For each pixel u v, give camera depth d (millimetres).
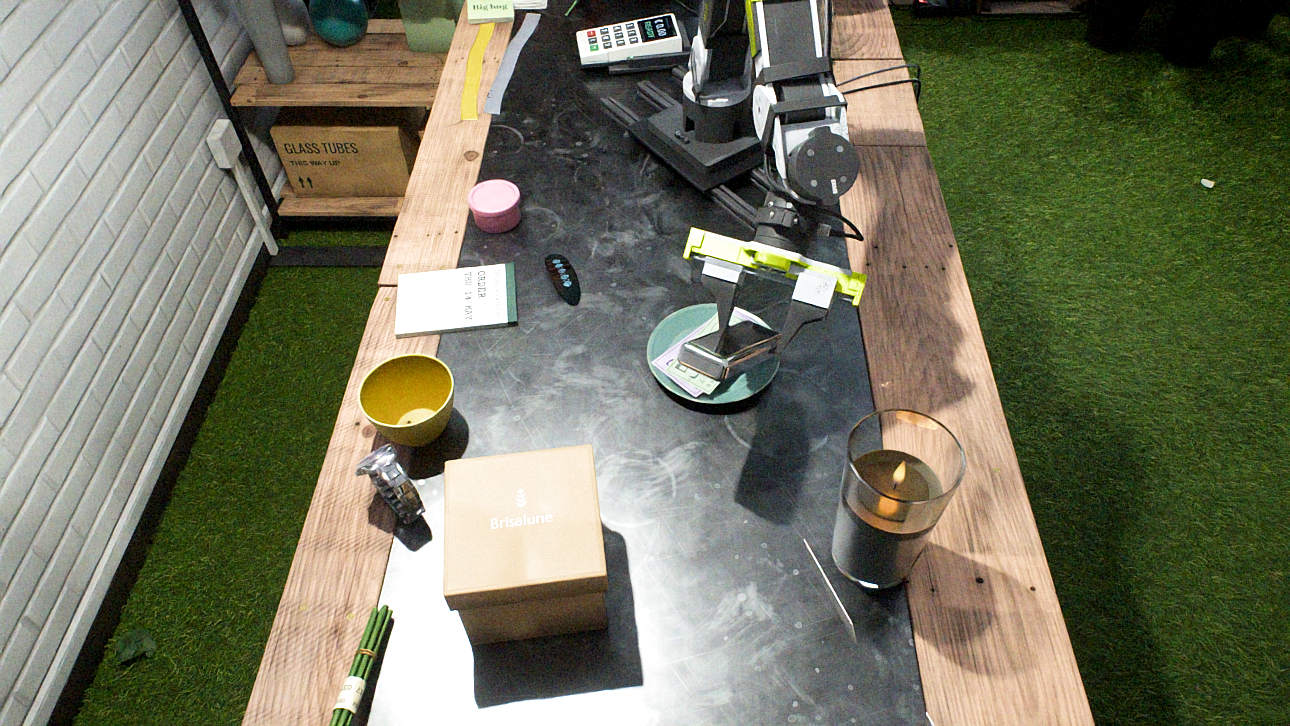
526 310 1138
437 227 1243
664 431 1012
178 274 2096
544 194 1284
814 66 901
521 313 1135
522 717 812
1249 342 2278
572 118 1401
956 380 1050
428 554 919
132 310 1926
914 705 811
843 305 1131
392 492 963
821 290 910
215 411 2204
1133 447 2083
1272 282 2413
